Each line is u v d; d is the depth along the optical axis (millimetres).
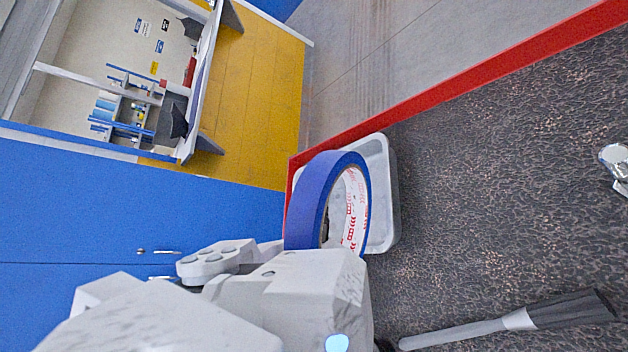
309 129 2342
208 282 80
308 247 129
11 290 858
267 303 65
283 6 3204
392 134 401
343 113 1970
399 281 339
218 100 1904
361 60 1922
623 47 215
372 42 1860
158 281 51
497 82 291
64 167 998
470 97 313
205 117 1821
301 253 98
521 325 218
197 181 1274
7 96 1410
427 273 311
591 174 215
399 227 344
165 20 5398
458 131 316
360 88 1864
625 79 211
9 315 845
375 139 376
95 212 1024
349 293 67
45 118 3993
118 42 4801
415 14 1576
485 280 261
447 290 289
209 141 1617
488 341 249
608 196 205
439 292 295
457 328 260
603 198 207
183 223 1200
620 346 186
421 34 1505
